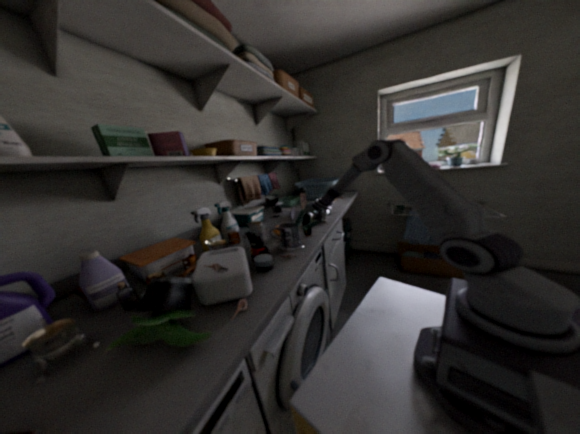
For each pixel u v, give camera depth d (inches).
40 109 22.24
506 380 10.26
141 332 14.46
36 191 22.04
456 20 51.82
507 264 11.32
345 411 13.76
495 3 48.02
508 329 10.79
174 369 13.43
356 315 22.12
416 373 15.68
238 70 37.30
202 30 29.05
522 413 10.19
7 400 12.53
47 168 20.25
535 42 47.45
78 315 20.16
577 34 44.52
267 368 20.12
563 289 10.41
